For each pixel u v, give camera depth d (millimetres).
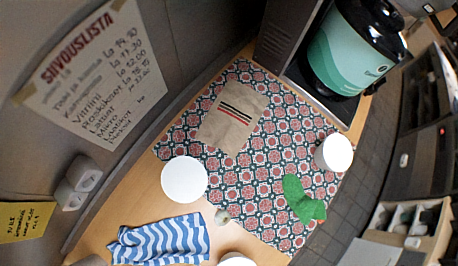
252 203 503
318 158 507
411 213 826
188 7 297
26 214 186
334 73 454
